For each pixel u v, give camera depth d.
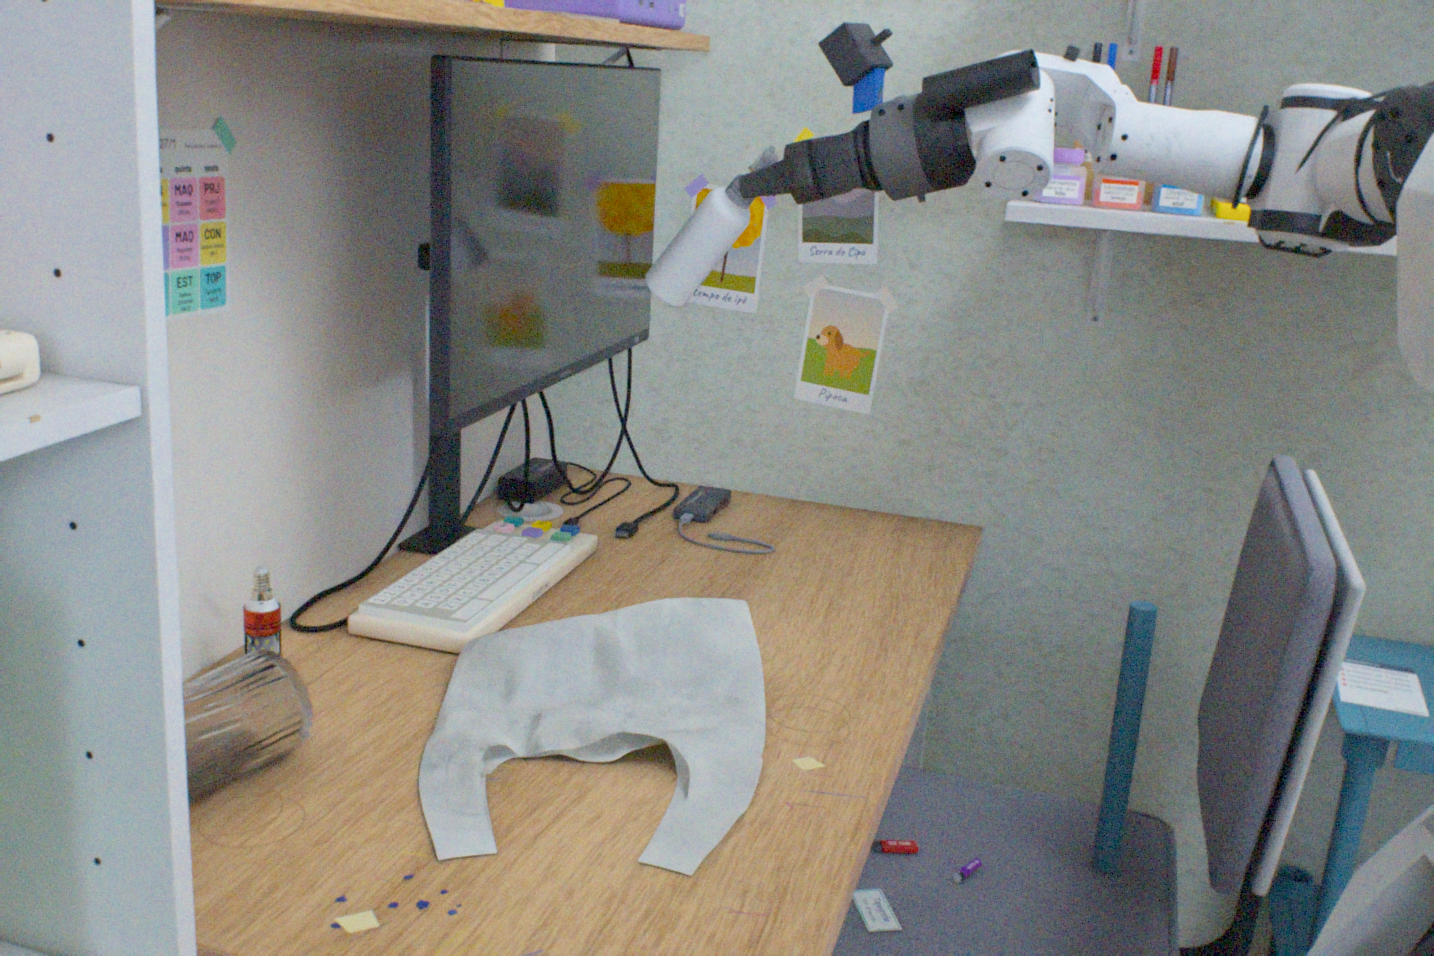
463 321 1.229
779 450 1.809
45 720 0.752
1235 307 1.608
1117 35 1.574
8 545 0.730
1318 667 1.187
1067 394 1.686
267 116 1.208
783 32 1.679
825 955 0.892
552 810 1.024
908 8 1.632
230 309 1.194
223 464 1.214
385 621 1.290
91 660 0.733
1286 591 1.188
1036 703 1.792
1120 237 1.625
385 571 1.469
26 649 0.744
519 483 1.711
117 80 0.644
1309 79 1.528
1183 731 1.746
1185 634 1.716
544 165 1.352
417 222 1.485
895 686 1.268
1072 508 1.718
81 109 0.653
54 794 0.764
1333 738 1.694
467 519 1.648
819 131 1.695
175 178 1.101
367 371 1.426
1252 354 1.615
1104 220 1.417
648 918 0.902
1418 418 1.580
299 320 1.296
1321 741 1.699
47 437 0.624
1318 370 1.598
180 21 1.082
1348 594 1.149
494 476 1.759
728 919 0.907
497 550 1.464
